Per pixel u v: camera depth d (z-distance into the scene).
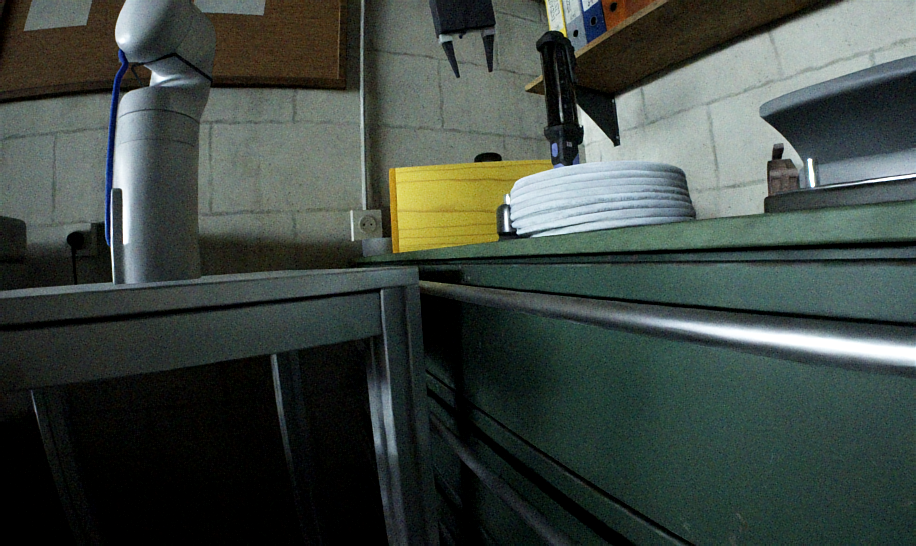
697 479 0.139
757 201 0.817
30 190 0.662
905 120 0.127
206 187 0.873
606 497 0.192
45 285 0.685
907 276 0.071
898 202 0.071
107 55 0.728
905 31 0.426
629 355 0.178
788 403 0.105
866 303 0.082
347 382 1.027
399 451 0.310
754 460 0.115
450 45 0.682
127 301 0.182
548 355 0.240
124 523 0.736
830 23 0.568
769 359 0.113
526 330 0.262
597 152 1.338
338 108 1.017
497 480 0.245
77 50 0.687
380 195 1.070
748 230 0.118
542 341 0.245
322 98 0.998
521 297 0.204
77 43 0.685
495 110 1.230
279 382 0.578
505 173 0.669
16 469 0.607
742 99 0.815
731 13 0.694
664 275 0.157
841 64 0.570
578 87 1.173
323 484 0.988
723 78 0.854
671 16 0.745
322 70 0.984
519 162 0.668
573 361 0.217
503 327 0.291
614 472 0.186
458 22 0.654
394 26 1.083
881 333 0.060
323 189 1.003
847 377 0.087
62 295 0.156
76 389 0.713
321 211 1.002
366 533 1.025
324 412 0.997
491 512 0.325
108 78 0.735
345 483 1.015
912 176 0.111
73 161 0.715
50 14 0.636
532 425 0.259
